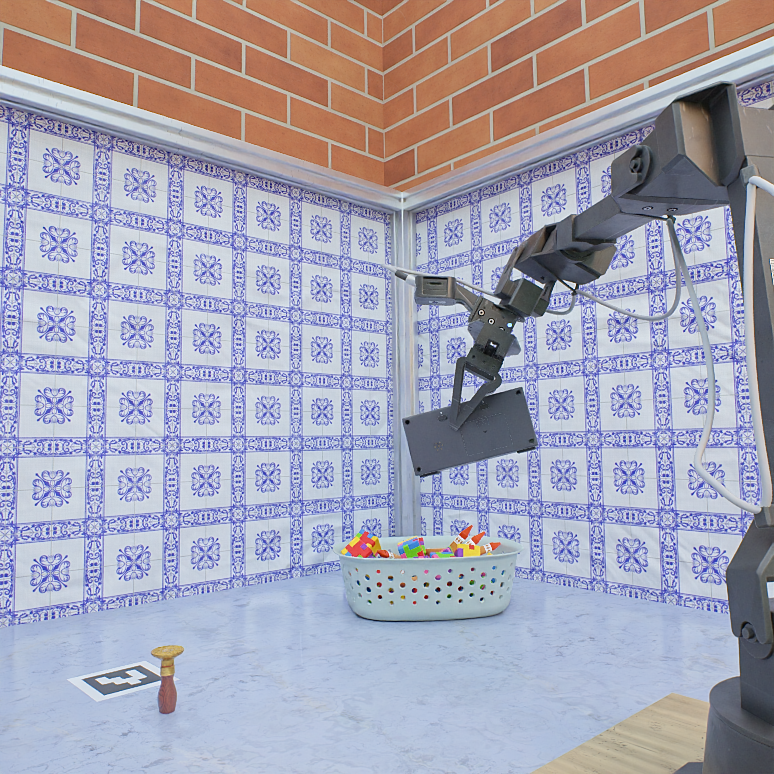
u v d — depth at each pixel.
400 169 1.594
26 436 0.937
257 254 1.209
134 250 1.059
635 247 1.047
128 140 1.062
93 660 0.759
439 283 0.754
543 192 1.184
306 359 1.264
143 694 0.655
